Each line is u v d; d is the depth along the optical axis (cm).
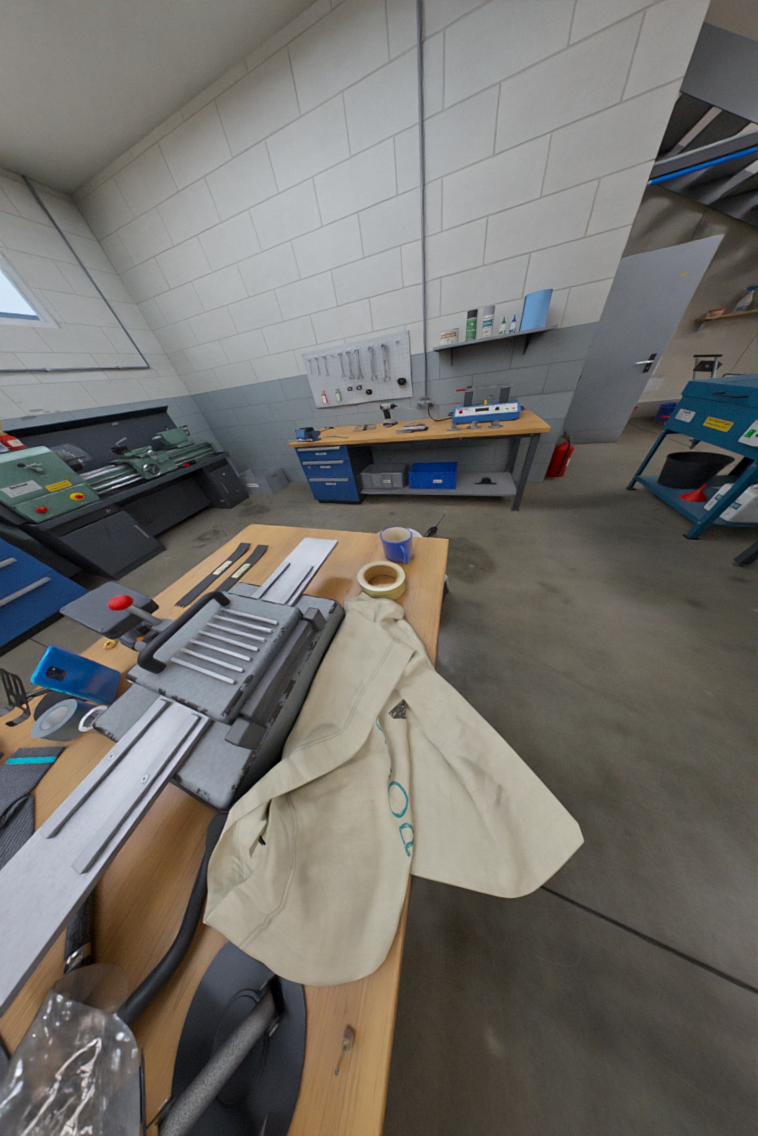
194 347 259.7
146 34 122.3
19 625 153.7
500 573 152.5
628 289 228.0
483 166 137.7
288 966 19.6
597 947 55.0
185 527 272.9
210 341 250.5
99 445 219.7
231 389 280.8
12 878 22.5
